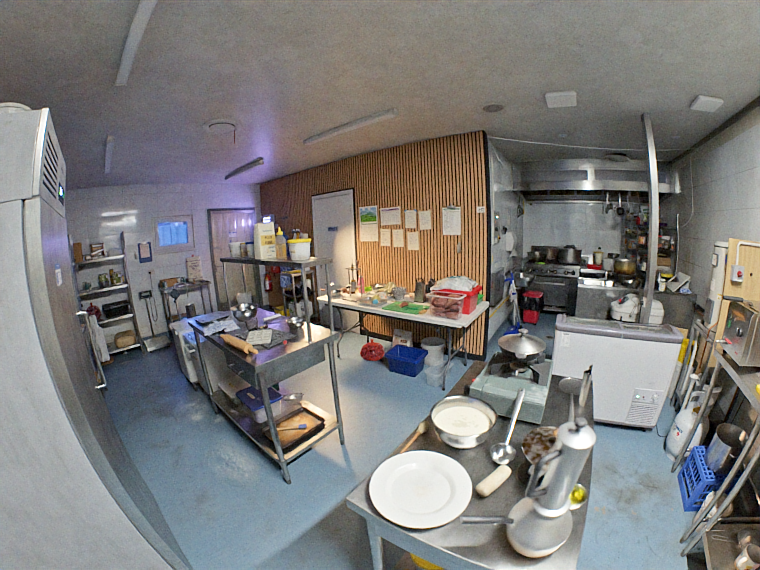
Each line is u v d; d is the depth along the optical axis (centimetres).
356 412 228.3
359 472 160.7
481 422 76.0
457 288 250.0
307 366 164.4
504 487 56.0
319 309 458.7
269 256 186.4
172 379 264.2
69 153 146.8
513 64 134.2
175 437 174.2
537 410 76.4
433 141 298.5
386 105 206.9
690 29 46.3
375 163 350.1
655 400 136.5
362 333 410.3
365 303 291.4
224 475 146.8
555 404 85.9
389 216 349.6
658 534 63.5
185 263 414.7
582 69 122.1
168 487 123.8
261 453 173.3
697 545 41.2
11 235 30.0
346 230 396.9
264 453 173.7
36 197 35.6
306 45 117.3
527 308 402.2
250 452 172.9
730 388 103.5
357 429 205.7
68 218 245.5
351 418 219.9
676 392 153.9
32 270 36.6
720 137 117.8
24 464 24.8
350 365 316.6
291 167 405.6
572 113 192.1
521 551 35.8
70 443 40.8
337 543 107.5
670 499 79.8
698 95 91.8
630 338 148.4
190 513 109.4
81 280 271.3
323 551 101.9
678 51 65.9
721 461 59.4
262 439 161.4
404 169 325.7
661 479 97.6
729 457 55.4
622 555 64.4
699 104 97.7
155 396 225.9
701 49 53.1
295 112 206.1
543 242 488.2
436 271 323.8
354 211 381.7
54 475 32.6
